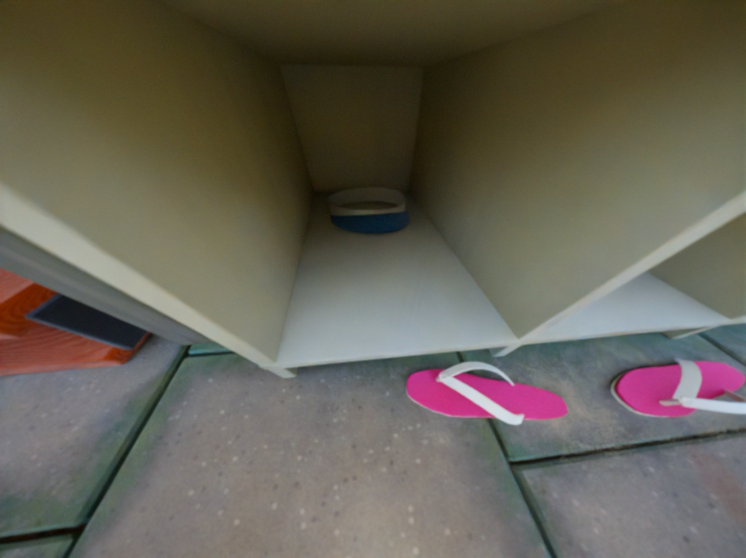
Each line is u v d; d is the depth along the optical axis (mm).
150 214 112
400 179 634
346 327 275
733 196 103
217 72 193
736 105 99
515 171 235
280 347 252
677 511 204
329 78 439
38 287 232
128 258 99
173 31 145
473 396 239
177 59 145
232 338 171
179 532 192
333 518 199
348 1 136
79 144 86
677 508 206
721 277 293
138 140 110
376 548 186
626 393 274
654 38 122
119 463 232
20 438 243
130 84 110
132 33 115
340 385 291
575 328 277
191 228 139
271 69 359
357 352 248
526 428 254
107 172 94
